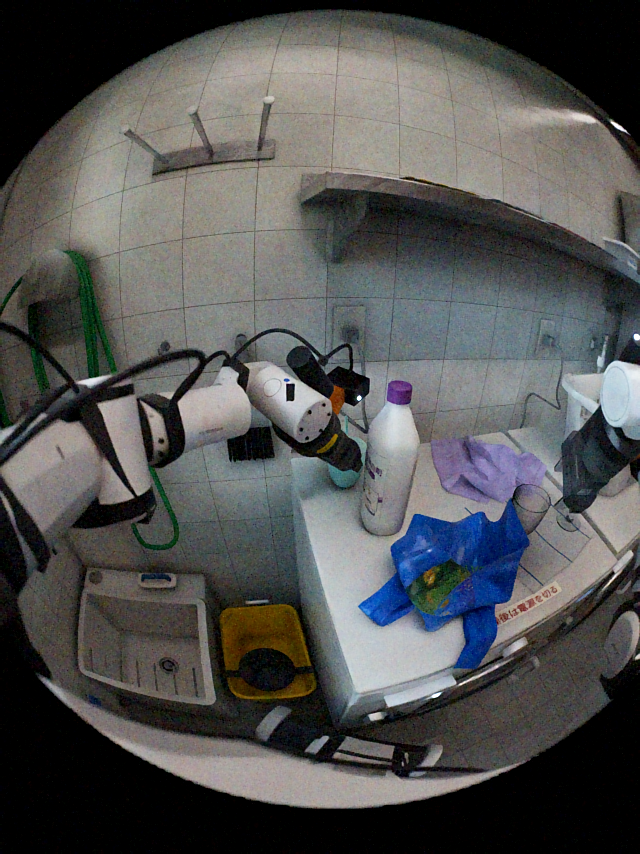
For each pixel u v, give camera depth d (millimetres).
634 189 670
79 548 878
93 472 214
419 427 942
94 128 331
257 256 647
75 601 740
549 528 594
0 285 432
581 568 478
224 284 658
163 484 840
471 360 882
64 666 404
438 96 500
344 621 446
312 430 454
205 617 872
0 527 77
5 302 404
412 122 545
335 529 624
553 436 924
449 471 780
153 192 512
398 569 476
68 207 440
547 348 922
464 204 453
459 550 549
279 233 634
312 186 487
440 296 778
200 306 666
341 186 409
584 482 345
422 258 724
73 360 625
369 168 598
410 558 483
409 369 851
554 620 465
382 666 371
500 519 613
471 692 645
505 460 739
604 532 549
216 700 601
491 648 379
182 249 597
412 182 423
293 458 816
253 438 804
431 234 700
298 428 429
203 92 398
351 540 600
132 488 255
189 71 331
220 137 488
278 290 692
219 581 1074
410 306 775
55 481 154
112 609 873
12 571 77
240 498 916
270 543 1025
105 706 410
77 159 371
